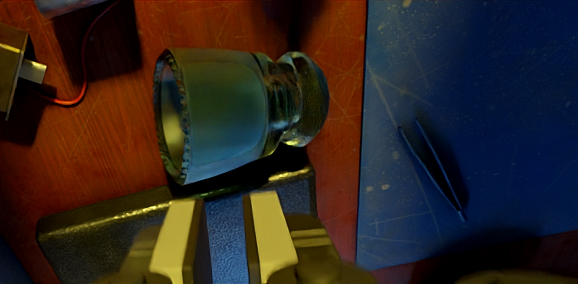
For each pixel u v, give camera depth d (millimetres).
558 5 287
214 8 291
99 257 396
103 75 321
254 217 84
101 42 306
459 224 413
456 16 292
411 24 295
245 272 409
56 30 301
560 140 354
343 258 447
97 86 327
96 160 370
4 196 395
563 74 318
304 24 298
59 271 408
